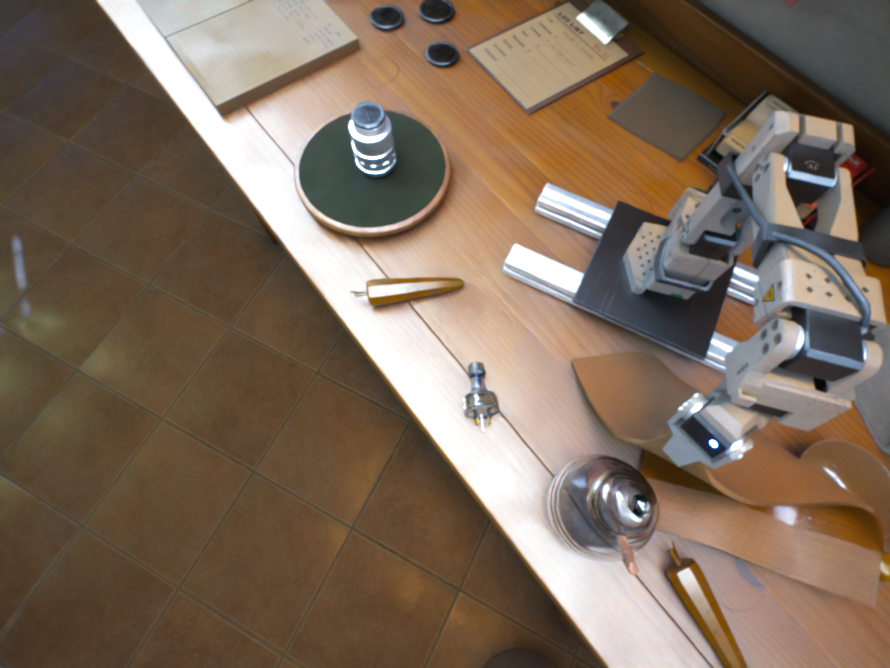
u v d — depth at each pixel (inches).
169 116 66.80
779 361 10.18
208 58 27.88
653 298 21.72
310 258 23.90
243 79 27.31
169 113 67.01
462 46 29.73
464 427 20.89
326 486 48.85
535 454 20.63
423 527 47.58
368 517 47.83
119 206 61.07
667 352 22.38
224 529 47.17
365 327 22.56
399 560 46.43
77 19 73.71
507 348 22.30
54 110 66.81
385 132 22.06
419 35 30.02
